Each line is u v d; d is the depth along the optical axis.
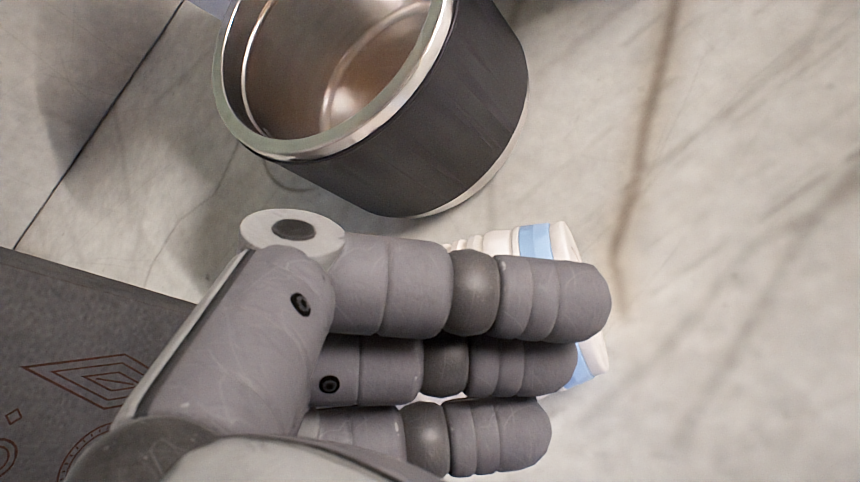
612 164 0.219
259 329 0.088
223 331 0.086
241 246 0.111
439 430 0.136
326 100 0.264
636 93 0.222
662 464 0.187
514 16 0.255
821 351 0.177
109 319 0.192
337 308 0.112
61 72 0.337
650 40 0.225
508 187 0.235
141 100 0.354
